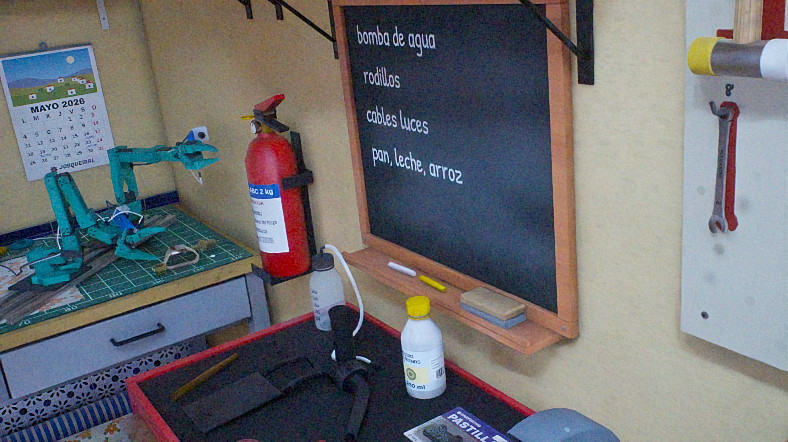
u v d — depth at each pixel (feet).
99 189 7.882
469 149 3.821
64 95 7.492
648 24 2.796
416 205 4.361
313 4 4.786
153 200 8.164
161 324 6.076
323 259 4.653
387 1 4.025
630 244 3.145
